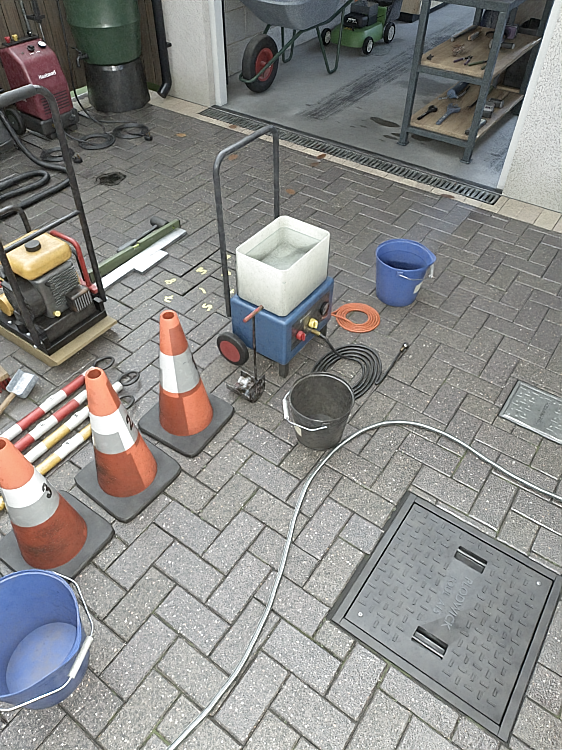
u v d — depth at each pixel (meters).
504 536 1.712
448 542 1.701
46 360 2.193
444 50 3.437
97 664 1.455
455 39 3.595
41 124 3.573
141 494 1.782
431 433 1.990
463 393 2.125
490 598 1.582
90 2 3.487
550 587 1.606
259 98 4.198
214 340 2.325
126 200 3.132
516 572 1.636
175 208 3.070
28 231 2.239
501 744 1.338
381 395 2.116
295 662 1.461
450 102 3.792
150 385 2.147
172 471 1.846
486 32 3.420
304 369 2.209
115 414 1.578
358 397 2.096
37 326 2.131
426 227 2.948
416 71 3.318
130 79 3.908
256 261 1.869
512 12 3.698
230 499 1.800
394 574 1.630
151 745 1.332
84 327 2.248
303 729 1.357
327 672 1.445
